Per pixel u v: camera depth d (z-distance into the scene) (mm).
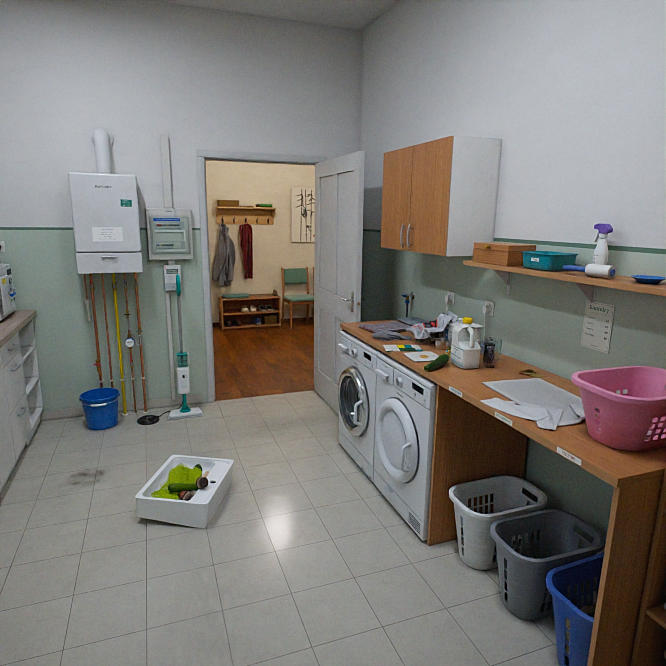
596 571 1968
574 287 2294
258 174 7234
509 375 2373
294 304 7323
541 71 2397
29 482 3096
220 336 6880
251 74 4008
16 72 3489
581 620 1705
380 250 4181
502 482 2576
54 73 3564
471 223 2733
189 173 4009
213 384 4439
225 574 2323
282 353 6068
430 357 2637
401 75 3661
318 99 4229
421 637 1988
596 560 1963
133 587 2236
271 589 2234
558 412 1906
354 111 4355
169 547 2507
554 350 2434
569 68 2241
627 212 2018
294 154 4259
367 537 2604
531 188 2509
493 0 2681
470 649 1935
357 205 3534
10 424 3089
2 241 3668
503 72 2645
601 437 1654
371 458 3103
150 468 3284
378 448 2878
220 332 7115
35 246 3752
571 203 2280
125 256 3675
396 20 3677
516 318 2674
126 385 4193
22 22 3441
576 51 2200
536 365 2556
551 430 1761
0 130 3528
